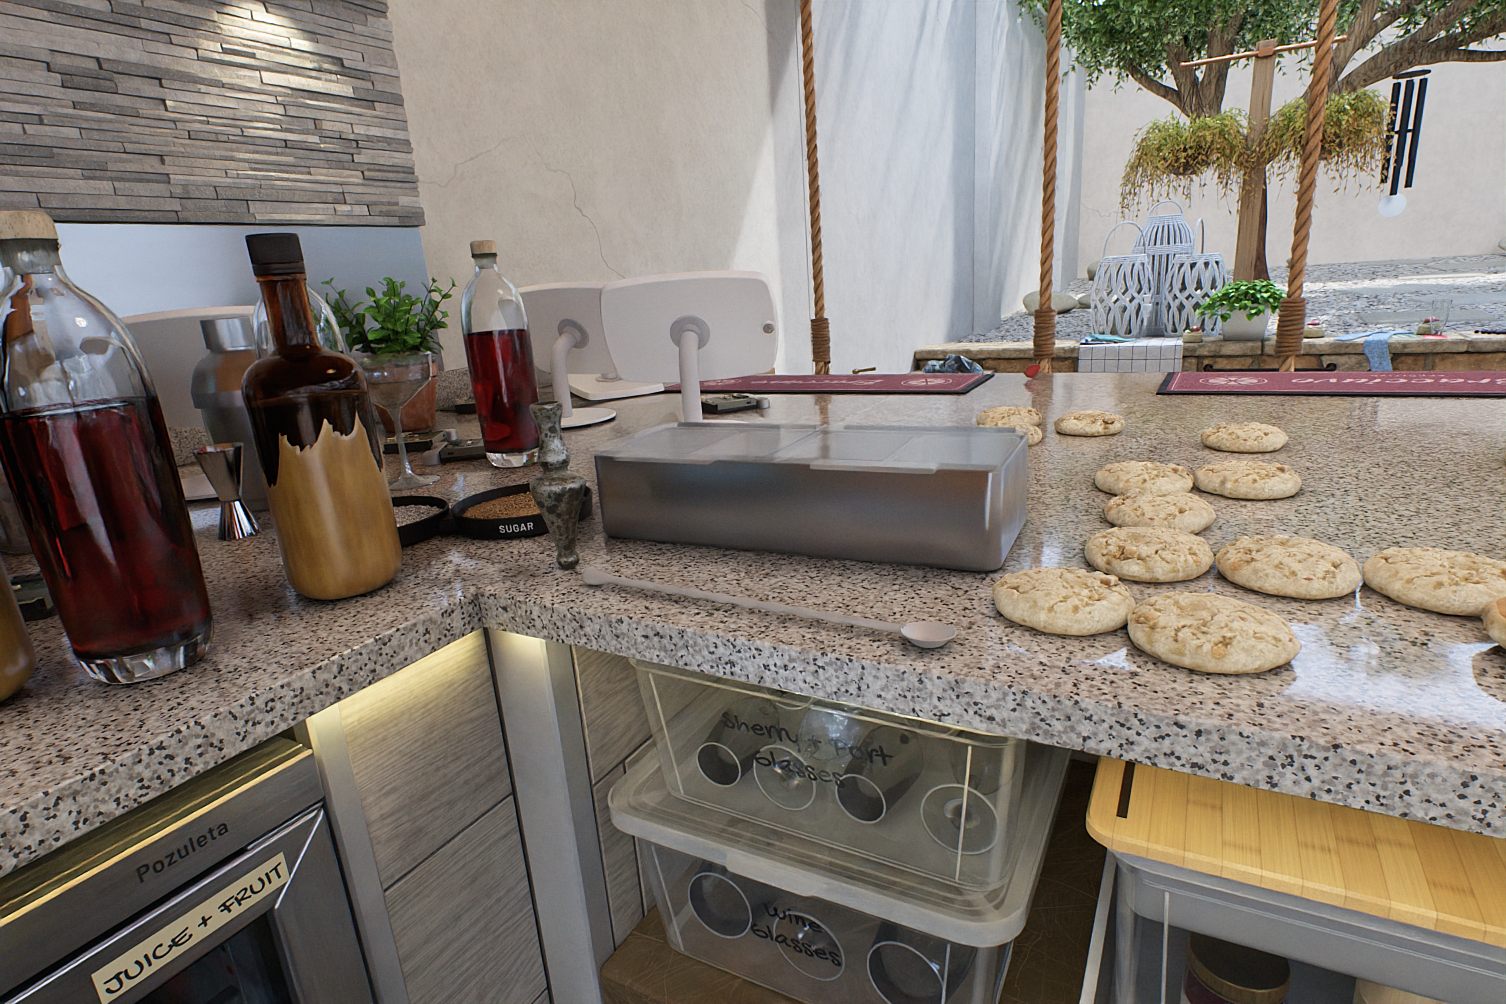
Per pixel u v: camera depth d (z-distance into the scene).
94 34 1.066
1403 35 5.503
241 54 1.220
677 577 0.605
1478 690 0.383
